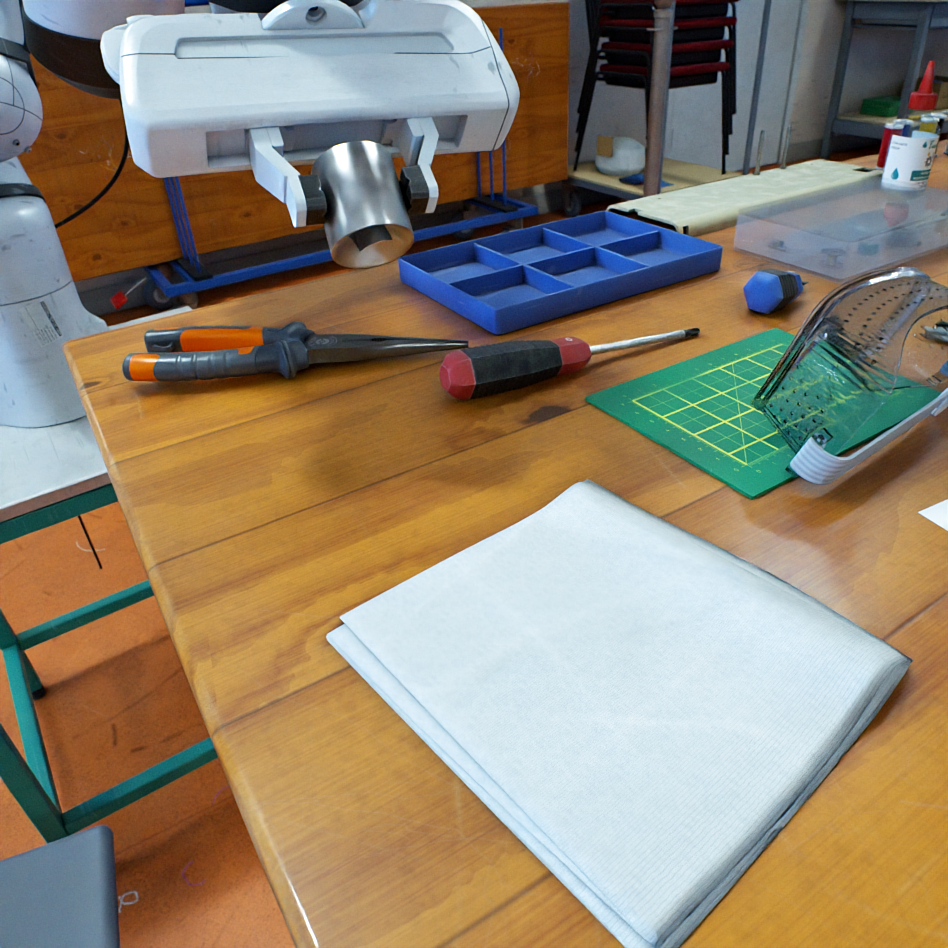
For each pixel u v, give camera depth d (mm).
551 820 228
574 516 351
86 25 419
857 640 270
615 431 429
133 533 373
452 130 400
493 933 205
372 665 285
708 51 3004
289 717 271
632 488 381
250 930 922
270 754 258
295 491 393
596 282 576
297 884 219
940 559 325
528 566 327
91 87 454
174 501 391
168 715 1211
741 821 225
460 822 234
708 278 634
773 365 486
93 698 1247
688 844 220
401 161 2863
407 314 595
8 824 1054
